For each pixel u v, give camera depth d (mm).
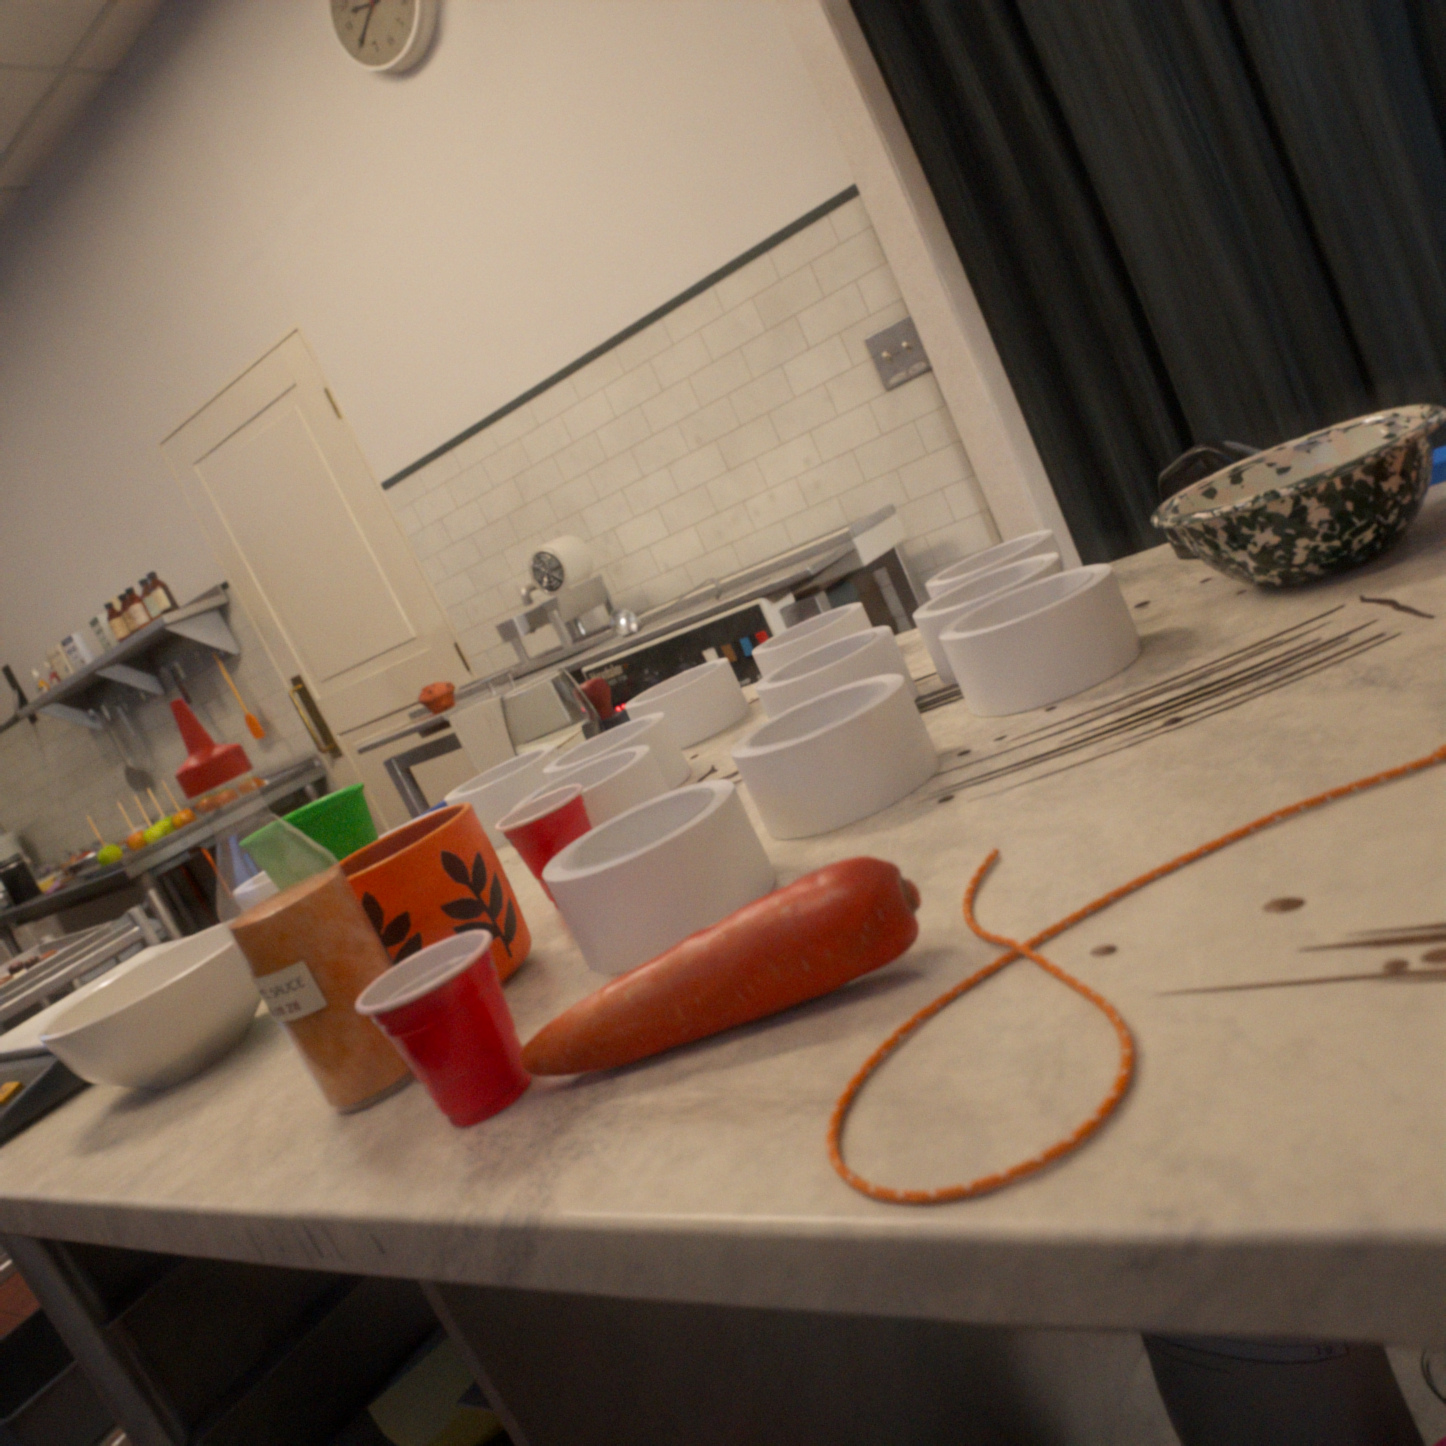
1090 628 620
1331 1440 805
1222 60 2081
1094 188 2334
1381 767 385
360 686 3686
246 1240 471
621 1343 625
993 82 2342
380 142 2849
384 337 3082
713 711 982
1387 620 516
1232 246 2198
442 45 2655
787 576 2153
